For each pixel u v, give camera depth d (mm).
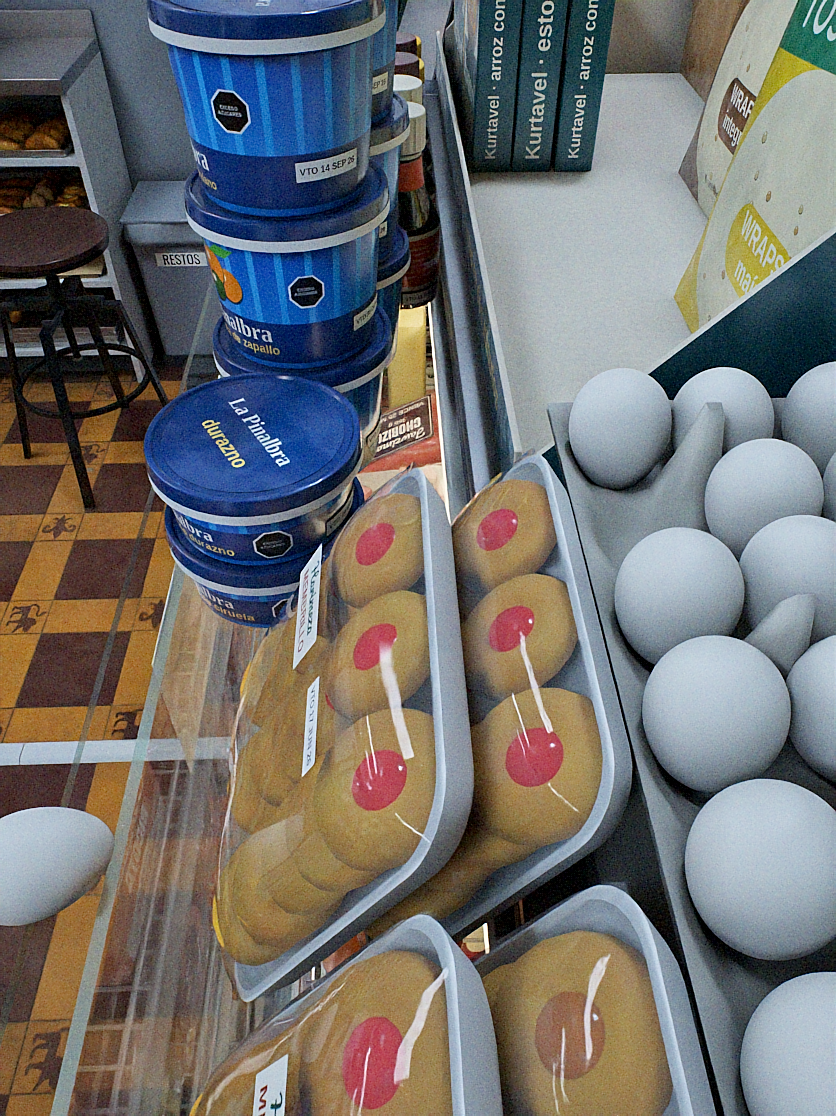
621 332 598
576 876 325
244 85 364
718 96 706
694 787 261
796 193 450
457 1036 192
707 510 332
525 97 756
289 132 380
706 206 736
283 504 382
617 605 294
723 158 688
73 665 1838
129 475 2290
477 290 591
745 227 505
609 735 247
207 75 366
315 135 385
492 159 792
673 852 238
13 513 2182
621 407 341
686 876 230
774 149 477
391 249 572
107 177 2307
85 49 2161
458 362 578
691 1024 202
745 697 238
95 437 2408
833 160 418
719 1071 199
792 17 487
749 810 214
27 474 2292
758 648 273
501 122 770
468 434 521
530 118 768
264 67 358
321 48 355
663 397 348
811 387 355
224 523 385
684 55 999
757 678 241
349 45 369
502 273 660
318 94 373
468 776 251
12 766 1663
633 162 820
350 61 374
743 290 503
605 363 570
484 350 556
